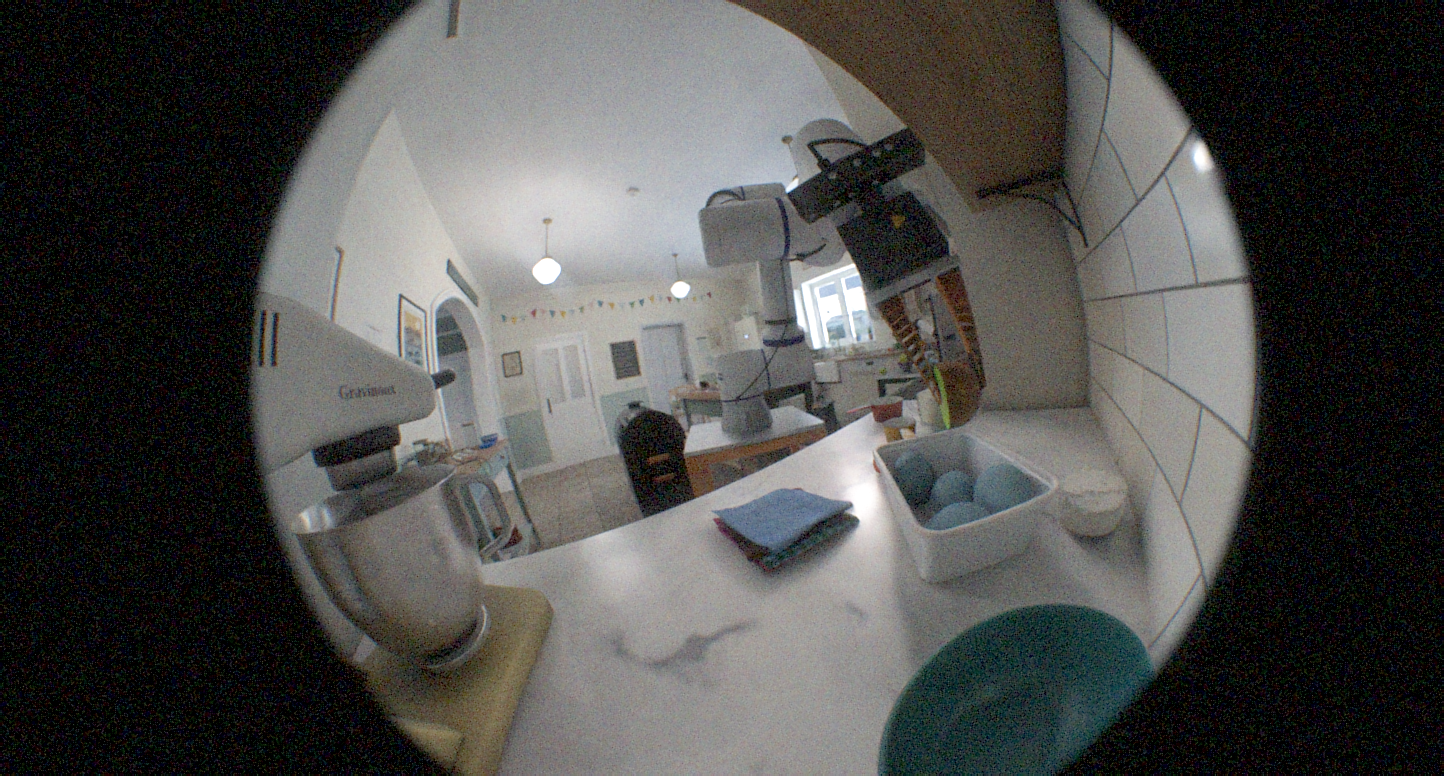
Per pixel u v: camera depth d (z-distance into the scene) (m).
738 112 1.474
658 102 1.221
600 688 0.109
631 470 1.901
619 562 0.300
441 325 2.645
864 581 0.218
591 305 4.243
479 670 0.063
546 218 2.060
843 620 0.177
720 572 0.274
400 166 0.441
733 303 5.960
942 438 0.343
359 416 0.063
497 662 0.081
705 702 0.109
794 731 0.080
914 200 0.217
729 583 0.254
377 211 0.390
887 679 0.105
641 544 0.345
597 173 1.753
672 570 0.284
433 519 0.097
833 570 0.246
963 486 0.238
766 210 0.369
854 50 0.117
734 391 1.007
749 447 0.892
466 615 0.088
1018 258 0.429
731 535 0.323
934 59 0.108
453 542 0.109
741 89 1.247
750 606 0.216
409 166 0.534
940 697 0.066
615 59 0.772
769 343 1.004
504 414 3.299
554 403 3.823
